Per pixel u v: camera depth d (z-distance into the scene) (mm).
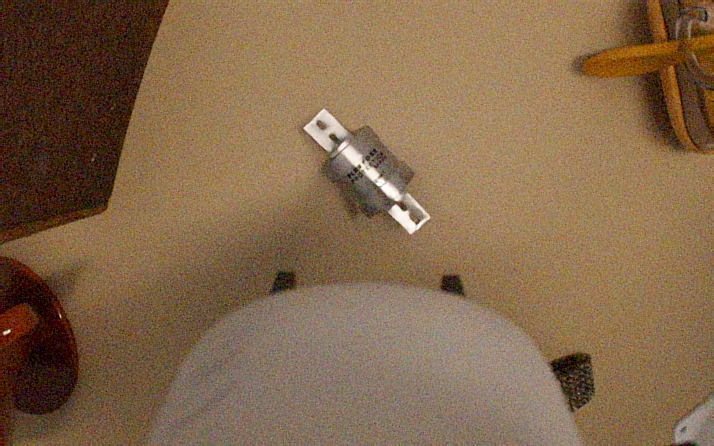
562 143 233
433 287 242
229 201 235
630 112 231
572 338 248
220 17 222
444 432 54
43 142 155
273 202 235
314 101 229
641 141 233
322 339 70
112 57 186
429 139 232
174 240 237
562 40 226
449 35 225
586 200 237
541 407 64
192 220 236
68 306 242
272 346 71
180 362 246
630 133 233
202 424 59
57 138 164
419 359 66
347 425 54
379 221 237
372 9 223
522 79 228
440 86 229
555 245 240
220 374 69
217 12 222
